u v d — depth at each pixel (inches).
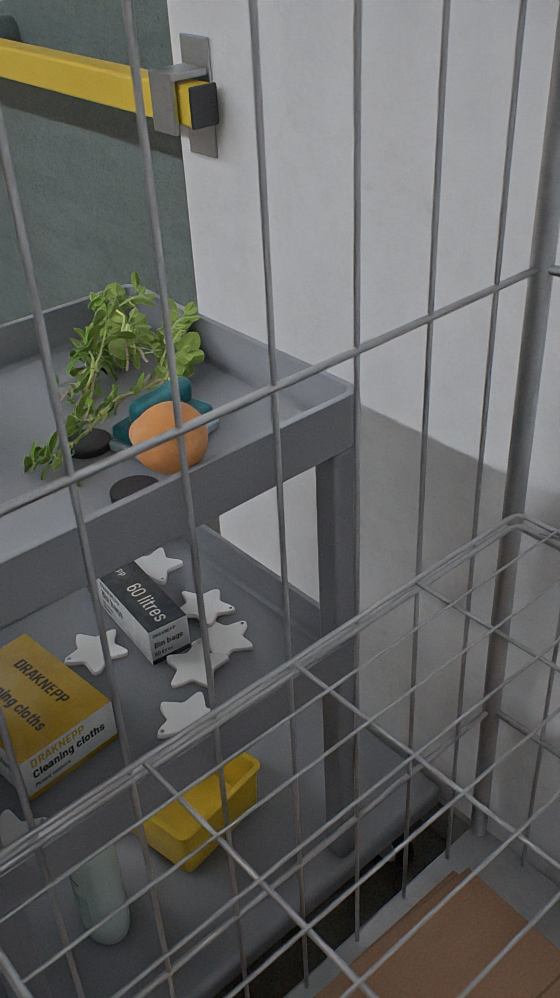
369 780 58.31
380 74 41.22
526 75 36.03
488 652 47.07
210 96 49.04
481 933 48.48
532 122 36.62
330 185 46.23
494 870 52.75
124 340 43.27
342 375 51.39
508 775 54.72
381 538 54.70
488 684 47.92
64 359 46.11
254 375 42.89
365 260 46.48
